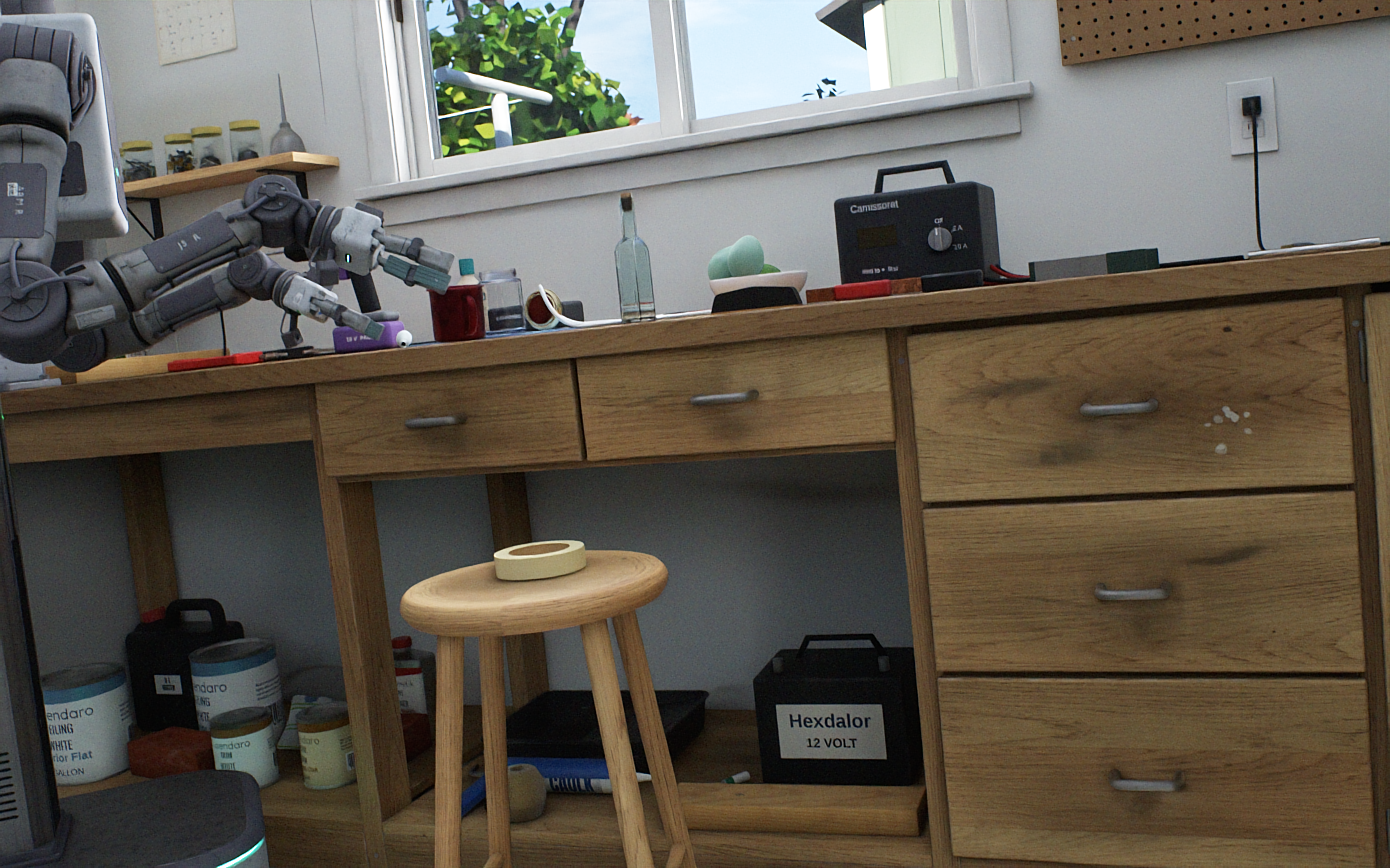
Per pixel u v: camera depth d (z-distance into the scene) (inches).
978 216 75.14
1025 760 65.26
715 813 74.72
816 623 94.67
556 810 80.65
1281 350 58.73
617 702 56.66
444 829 57.39
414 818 81.80
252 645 102.33
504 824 66.39
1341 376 57.94
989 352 63.58
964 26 89.21
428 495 105.70
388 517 107.40
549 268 99.30
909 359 65.11
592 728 95.87
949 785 66.87
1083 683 63.75
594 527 100.45
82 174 66.65
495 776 65.71
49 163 60.51
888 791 74.02
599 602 55.50
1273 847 61.33
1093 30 82.14
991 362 63.60
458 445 75.35
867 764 79.11
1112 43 81.81
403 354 74.90
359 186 104.74
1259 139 80.00
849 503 92.70
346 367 76.46
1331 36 78.04
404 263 65.48
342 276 89.89
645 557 62.51
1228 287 58.38
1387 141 77.60
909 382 66.05
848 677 79.04
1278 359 58.82
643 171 94.96
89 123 66.71
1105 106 83.30
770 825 73.71
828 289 75.33
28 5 69.30
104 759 96.09
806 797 74.45
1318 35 78.30
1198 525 60.93
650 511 98.54
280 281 80.17
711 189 93.78
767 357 67.81
